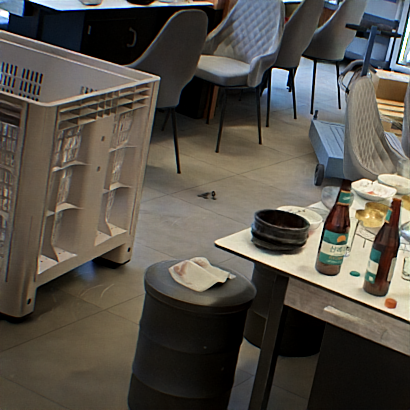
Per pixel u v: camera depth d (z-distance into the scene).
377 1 9.394
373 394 3.384
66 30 6.124
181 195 5.589
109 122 4.050
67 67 4.426
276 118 7.503
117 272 4.519
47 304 4.106
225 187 5.863
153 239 4.945
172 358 3.377
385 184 3.760
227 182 5.951
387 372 3.347
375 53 9.499
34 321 3.956
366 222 3.378
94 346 3.877
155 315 3.374
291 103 8.016
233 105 7.586
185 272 3.388
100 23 6.192
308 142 7.093
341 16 7.639
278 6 6.609
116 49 6.398
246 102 7.748
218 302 3.330
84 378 3.652
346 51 9.550
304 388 3.920
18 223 3.767
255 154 6.573
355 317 2.858
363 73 6.886
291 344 4.115
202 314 3.321
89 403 3.511
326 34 7.659
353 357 3.389
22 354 3.714
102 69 4.400
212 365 3.411
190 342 3.357
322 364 3.444
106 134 4.056
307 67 9.397
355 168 4.609
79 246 4.123
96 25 6.167
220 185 5.876
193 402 3.433
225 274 3.441
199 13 5.483
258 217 3.032
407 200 3.696
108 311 4.162
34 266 3.854
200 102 6.991
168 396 3.418
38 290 4.202
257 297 4.113
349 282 2.934
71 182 4.044
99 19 6.173
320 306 2.903
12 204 3.756
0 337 3.791
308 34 7.276
